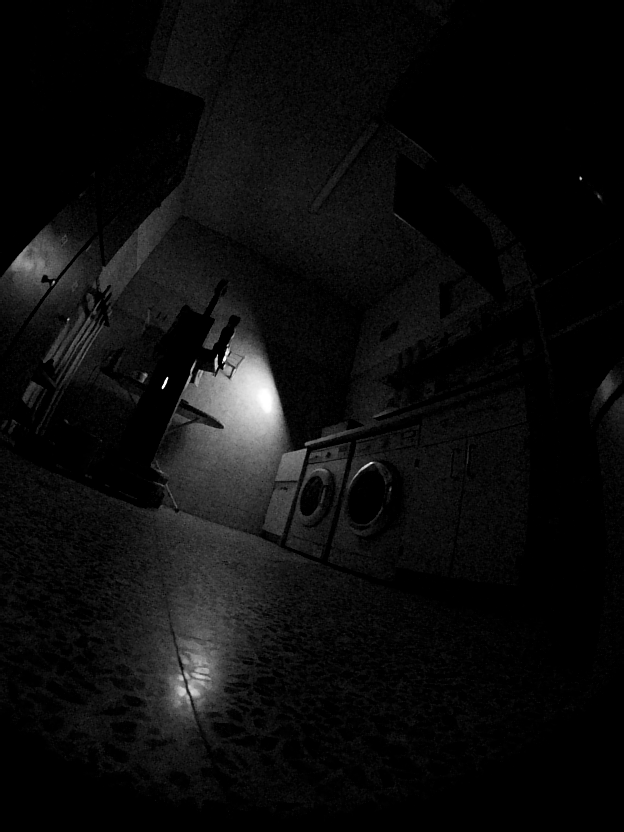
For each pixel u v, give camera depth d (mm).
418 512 1269
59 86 730
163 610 331
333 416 3672
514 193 496
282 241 3742
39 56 526
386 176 2621
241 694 185
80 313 2261
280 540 2282
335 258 3750
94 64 802
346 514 1707
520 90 261
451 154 298
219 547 1182
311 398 3627
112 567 415
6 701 60
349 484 1911
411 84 280
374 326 3951
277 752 111
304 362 3752
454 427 1315
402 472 1534
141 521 1065
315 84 2004
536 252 419
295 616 494
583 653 208
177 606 367
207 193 3339
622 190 164
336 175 2694
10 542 280
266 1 1381
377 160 2504
